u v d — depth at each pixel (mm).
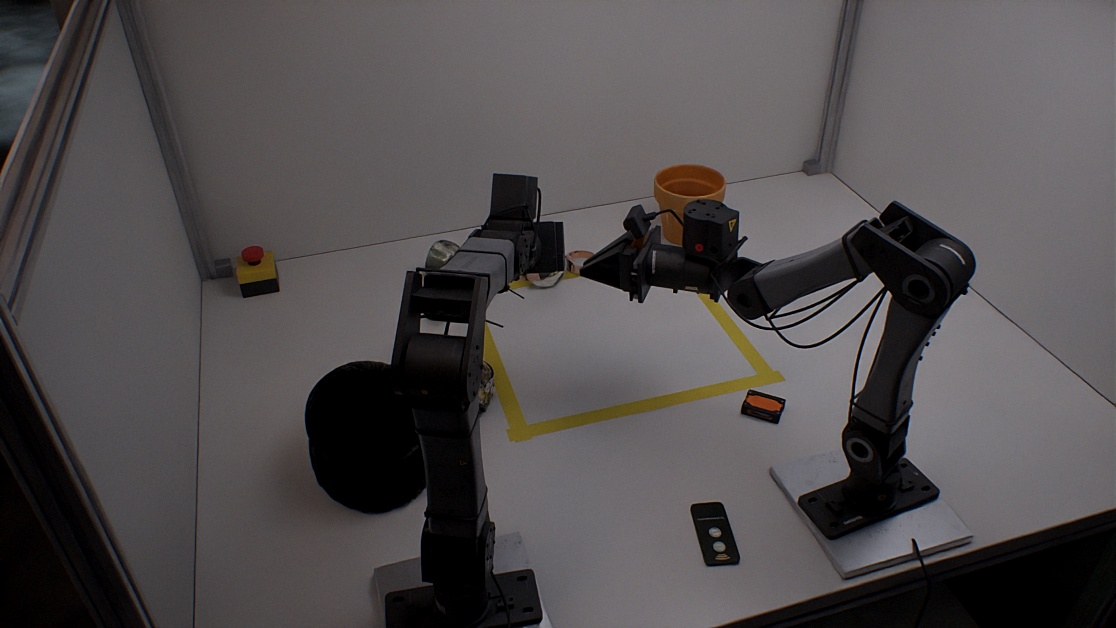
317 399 1231
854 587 1131
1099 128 1320
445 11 1587
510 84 1704
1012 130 1483
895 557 1147
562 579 1144
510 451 1331
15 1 6107
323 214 1742
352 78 1605
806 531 1200
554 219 1881
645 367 1484
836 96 1913
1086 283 1397
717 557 1159
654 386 1444
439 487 968
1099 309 1382
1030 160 1458
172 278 1416
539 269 1259
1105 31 1279
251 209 1691
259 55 1534
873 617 1825
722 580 1139
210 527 1223
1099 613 1441
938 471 1284
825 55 1881
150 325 1189
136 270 1171
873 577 1138
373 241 1809
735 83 1853
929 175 1706
